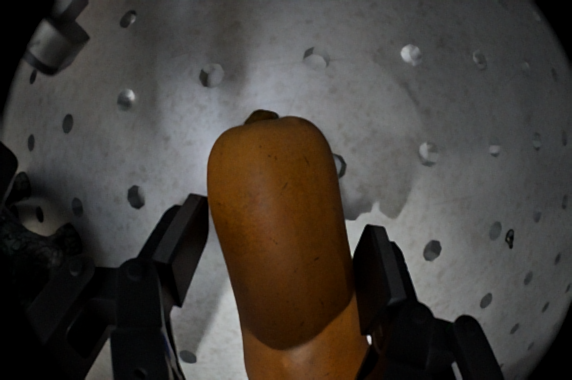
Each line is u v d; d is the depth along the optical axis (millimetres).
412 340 57
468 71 124
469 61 123
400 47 122
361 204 131
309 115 125
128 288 55
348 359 88
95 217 128
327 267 87
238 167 83
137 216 128
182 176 127
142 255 71
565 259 144
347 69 123
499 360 154
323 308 86
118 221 129
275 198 81
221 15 117
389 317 69
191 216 85
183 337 138
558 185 134
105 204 127
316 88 124
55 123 120
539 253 141
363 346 97
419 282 137
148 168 126
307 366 83
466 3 118
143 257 71
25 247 74
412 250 135
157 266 68
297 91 124
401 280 77
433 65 123
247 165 82
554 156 132
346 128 126
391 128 127
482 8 118
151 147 124
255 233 82
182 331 138
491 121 127
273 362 85
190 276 87
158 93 121
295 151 85
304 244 84
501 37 121
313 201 86
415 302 68
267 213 81
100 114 121
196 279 133
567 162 133
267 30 119
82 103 119
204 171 127
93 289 54
